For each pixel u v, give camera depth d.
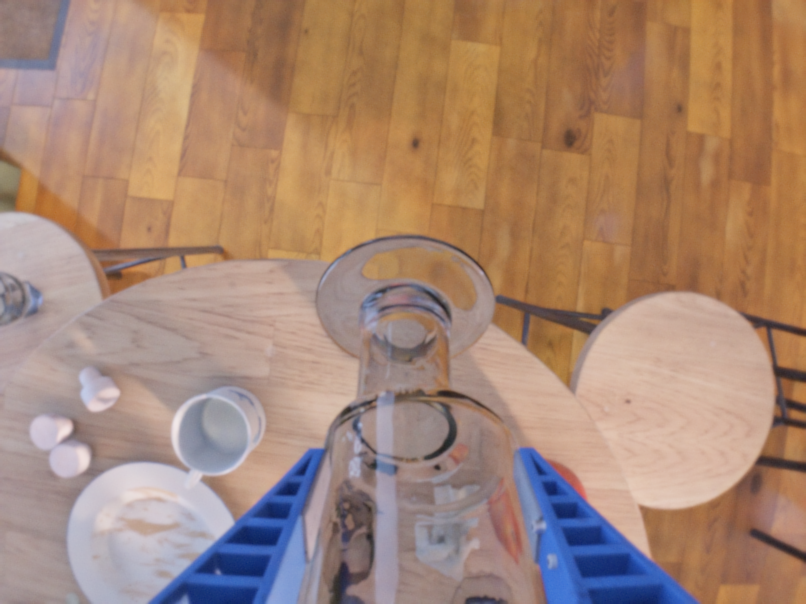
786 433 1.503
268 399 0.497
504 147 1.511
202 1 1.511
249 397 0.477
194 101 1.506
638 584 0.085
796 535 1.497
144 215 1.498
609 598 0.085
